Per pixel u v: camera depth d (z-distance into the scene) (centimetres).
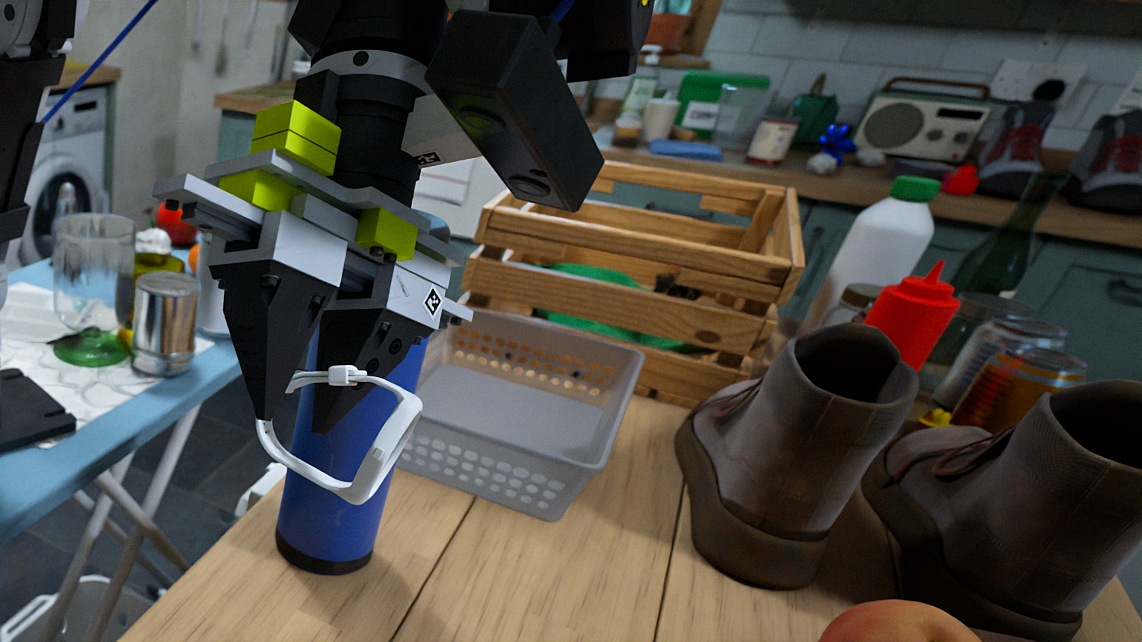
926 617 47.6
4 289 64.7
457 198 227.9
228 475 230.1
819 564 61.1
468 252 235.8
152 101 318.6
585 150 33.5
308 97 34.6
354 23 34.5
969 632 47.2
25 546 199.2
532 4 30.8
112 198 317.4
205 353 89.1
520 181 34.4
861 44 211.4
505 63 26.7
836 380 62.9
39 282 106.1
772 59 222.7
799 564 59.8
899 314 73.5
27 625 143.6
